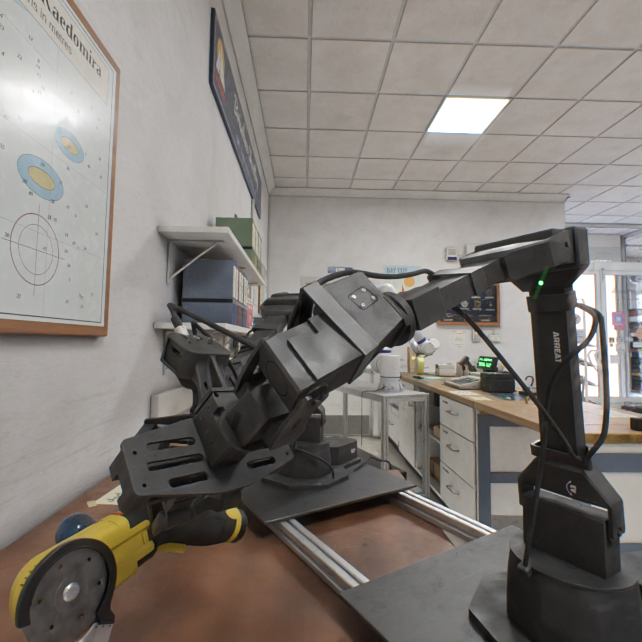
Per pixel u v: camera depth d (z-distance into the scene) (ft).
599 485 1.373
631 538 5.003
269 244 17.634
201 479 1.001
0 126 2.102
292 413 0.851
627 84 10.348
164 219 4.760
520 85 10.445
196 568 2.036
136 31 3.908
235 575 1.980
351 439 3.583
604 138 13.058
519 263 1.223
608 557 1.341
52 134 2.532
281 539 2.327
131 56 3.806
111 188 3.311
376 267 17.703
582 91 10.656
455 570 1.840
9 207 2.175
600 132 12.692
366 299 1.008
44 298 2.479
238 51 9.114
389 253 17.763
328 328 0.922
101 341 3.326
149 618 1.666
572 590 1.304
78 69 2.807
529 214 18.071
